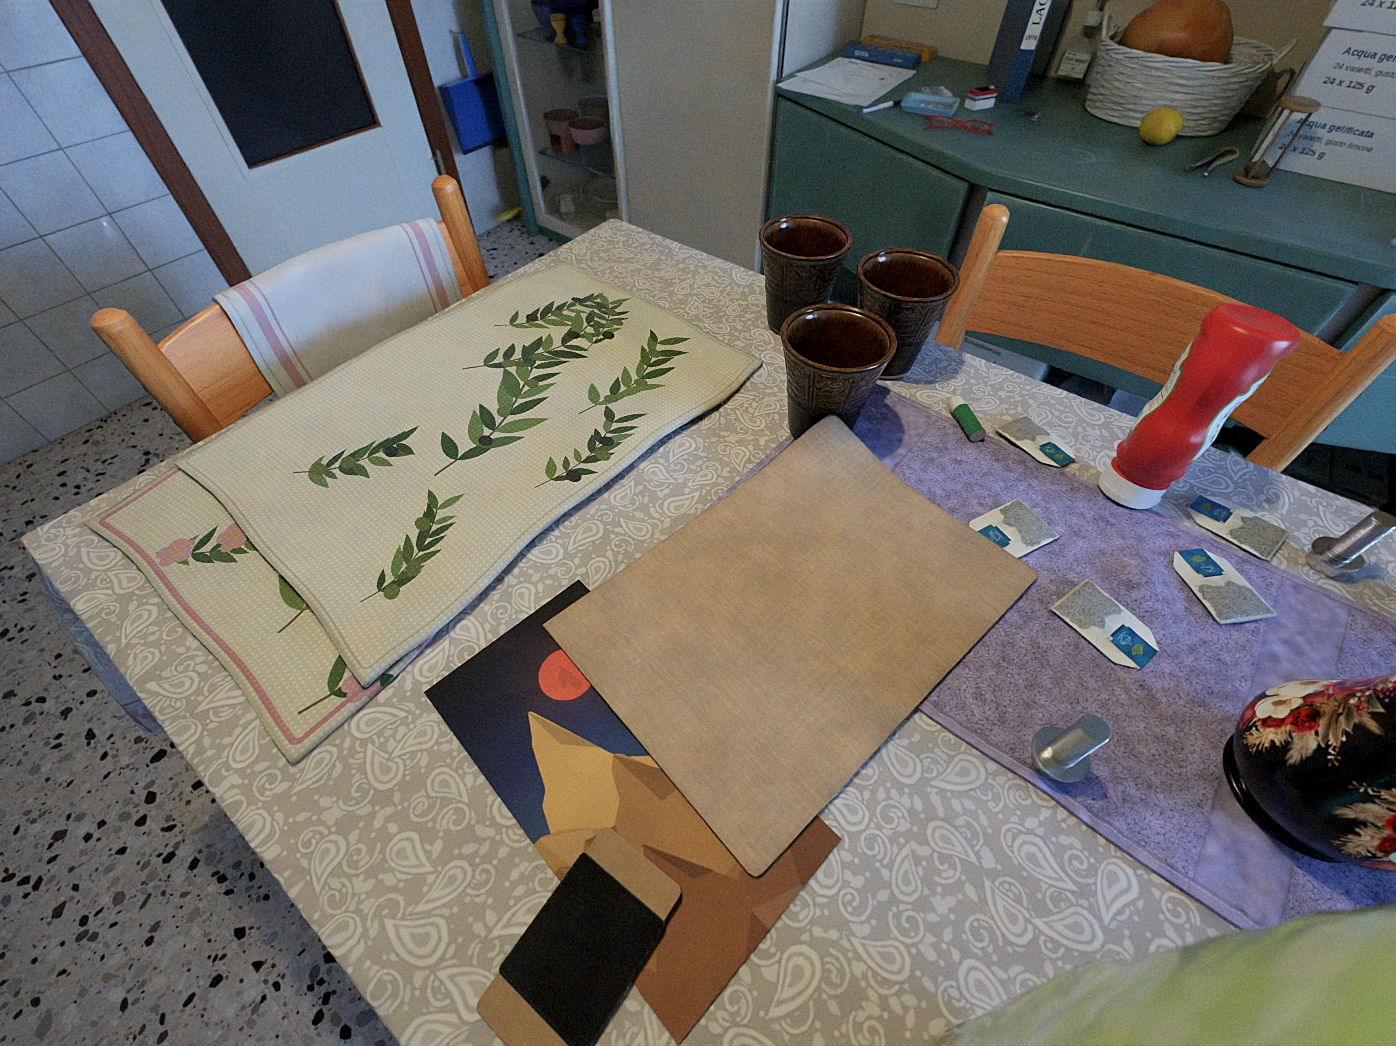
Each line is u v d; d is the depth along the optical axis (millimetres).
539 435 552
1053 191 1095
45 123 1393
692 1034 297
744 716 390
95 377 1677
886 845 349
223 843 1043
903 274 593
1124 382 1227
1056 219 1120
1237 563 468
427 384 598
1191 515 503
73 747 1146
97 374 1677
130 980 925
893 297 530
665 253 774
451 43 2004
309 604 437
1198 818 354
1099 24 1377
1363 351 553
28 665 1251
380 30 1832
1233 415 646
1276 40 1235
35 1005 906
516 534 473
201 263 1745
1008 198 1144
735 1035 296
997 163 1154
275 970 932
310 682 405
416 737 388
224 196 1723
